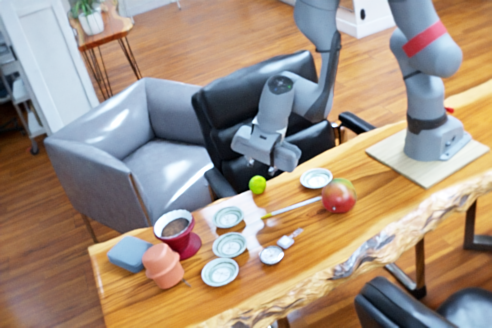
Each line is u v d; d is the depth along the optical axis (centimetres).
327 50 128.9
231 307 123.6
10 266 280.7
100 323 231.2
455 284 206.6
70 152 222.7
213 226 151.1
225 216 152.4
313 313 211.2
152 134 268.3
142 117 262.2
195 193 229.8
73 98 271.5
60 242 290.0
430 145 150.1
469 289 149.4
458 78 350.6
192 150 246.6
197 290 130.7
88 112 252.6
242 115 190.7
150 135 266.9
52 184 347.8
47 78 261.2
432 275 213.5
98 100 456.0
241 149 149.5
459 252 220.5
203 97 185.9
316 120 138.9
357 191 150.2
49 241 293.0
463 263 214.8
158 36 576.7
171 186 227.6
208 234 148.5
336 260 129.1
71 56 261.0
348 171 159.3
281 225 145.0
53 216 314.2
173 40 552.1
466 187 142.0
